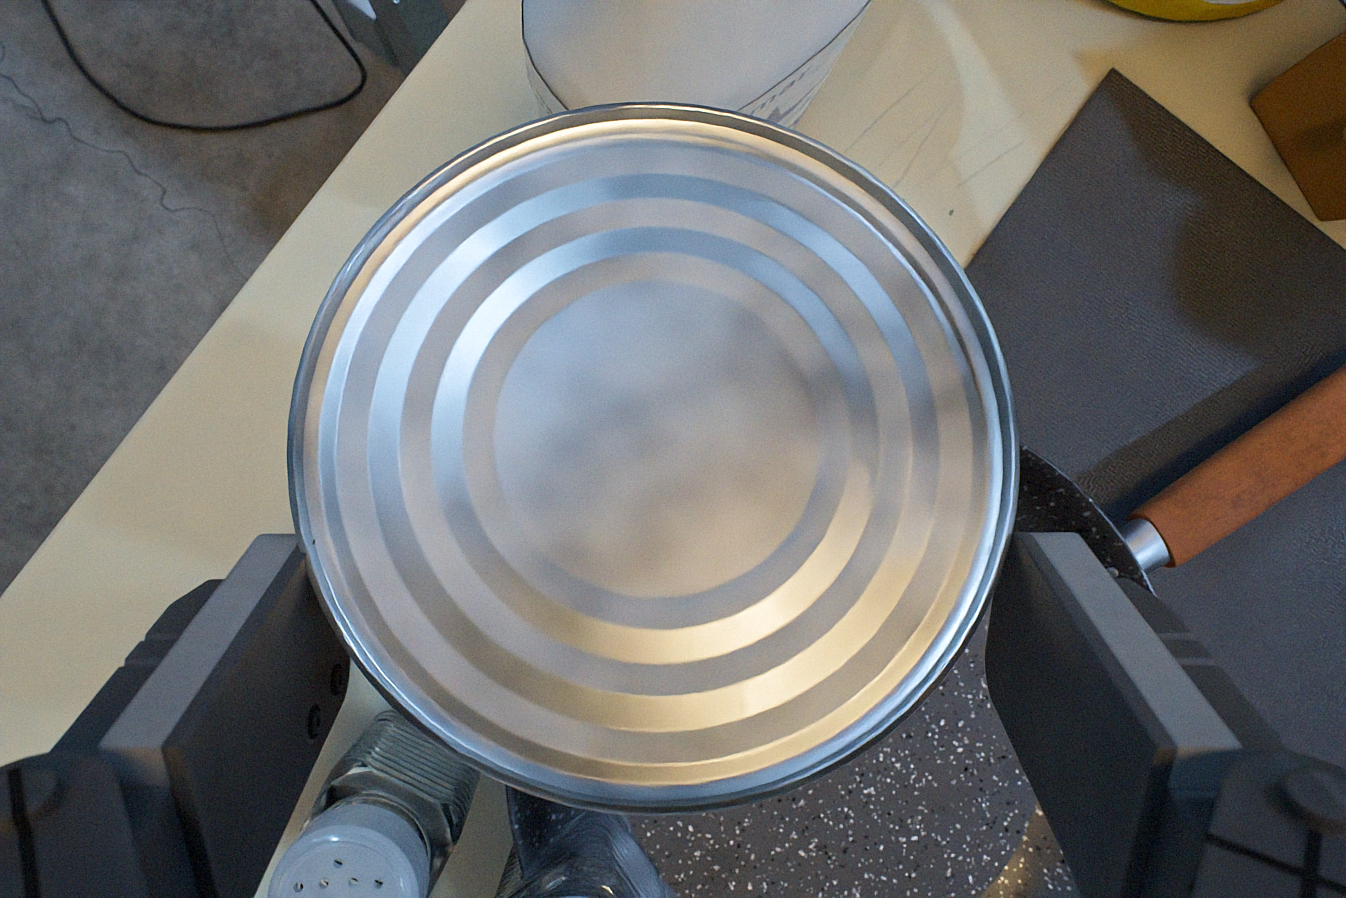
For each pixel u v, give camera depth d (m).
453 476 0.110
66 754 0.075
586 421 0.112
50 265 1.378
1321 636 0.374
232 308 0.352
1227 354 0.374
